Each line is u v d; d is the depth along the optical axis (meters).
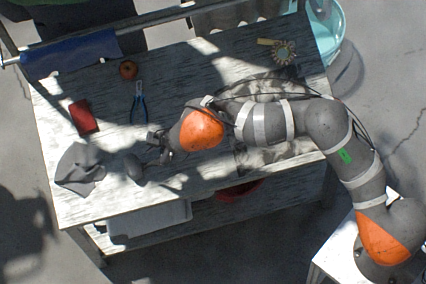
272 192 4.105
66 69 3.204
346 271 3.480
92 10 3.368
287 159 3.500
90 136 3.567
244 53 3.628
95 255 4.008
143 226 3.952
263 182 4.120
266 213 4.092
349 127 3.039
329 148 3.017
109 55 3.192
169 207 3.963
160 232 4.082
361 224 3.105
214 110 3.173
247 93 3.581
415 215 3.082
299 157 3.500
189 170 3.508
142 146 3.544
